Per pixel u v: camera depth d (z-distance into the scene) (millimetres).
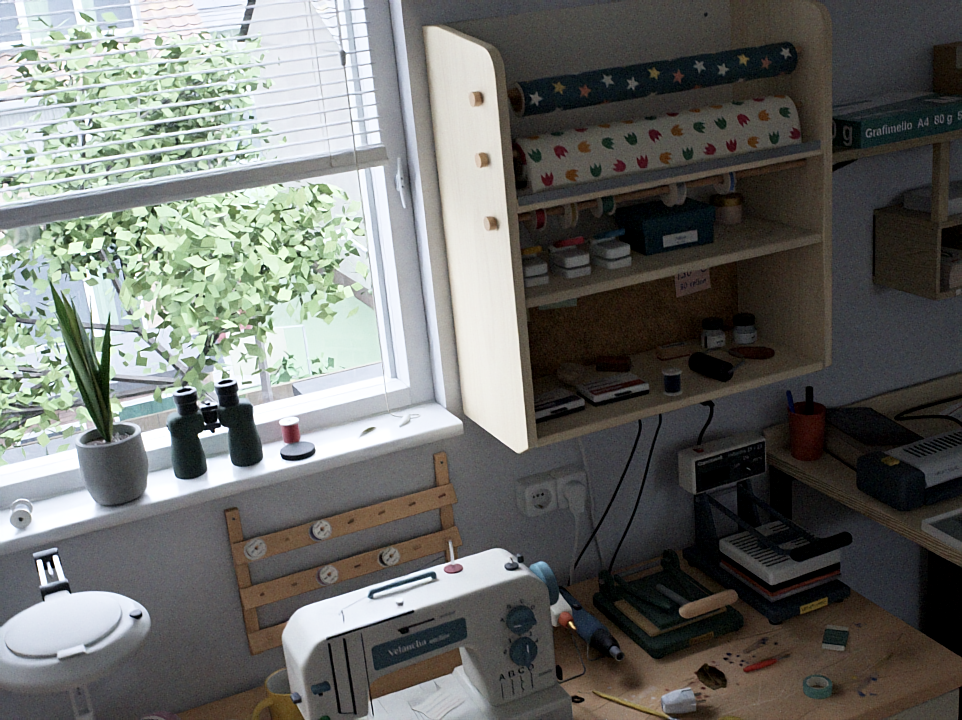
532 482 2192
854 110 2161
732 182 1954
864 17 2266
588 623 2070
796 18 1971
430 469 2131
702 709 1904
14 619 1431
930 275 2292
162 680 2023
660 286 2216
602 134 1841
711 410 2291
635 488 2332
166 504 1863
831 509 2566
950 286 2311
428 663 2101
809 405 2347
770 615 2100
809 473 2303
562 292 1849
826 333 2086
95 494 1841
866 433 2302
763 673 1979
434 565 2187
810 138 2005
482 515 2202
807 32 1954
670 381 2010
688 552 2324
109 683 1984
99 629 1378
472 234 1908
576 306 2152
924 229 2280
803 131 2017
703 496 2280
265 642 2046
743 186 2204
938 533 2015
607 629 2064
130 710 2013
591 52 2033
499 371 1930
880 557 2667
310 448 1972
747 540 2201
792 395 2437
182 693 2044
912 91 2310
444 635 1729
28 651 1349
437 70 1891
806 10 1945
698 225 2015
